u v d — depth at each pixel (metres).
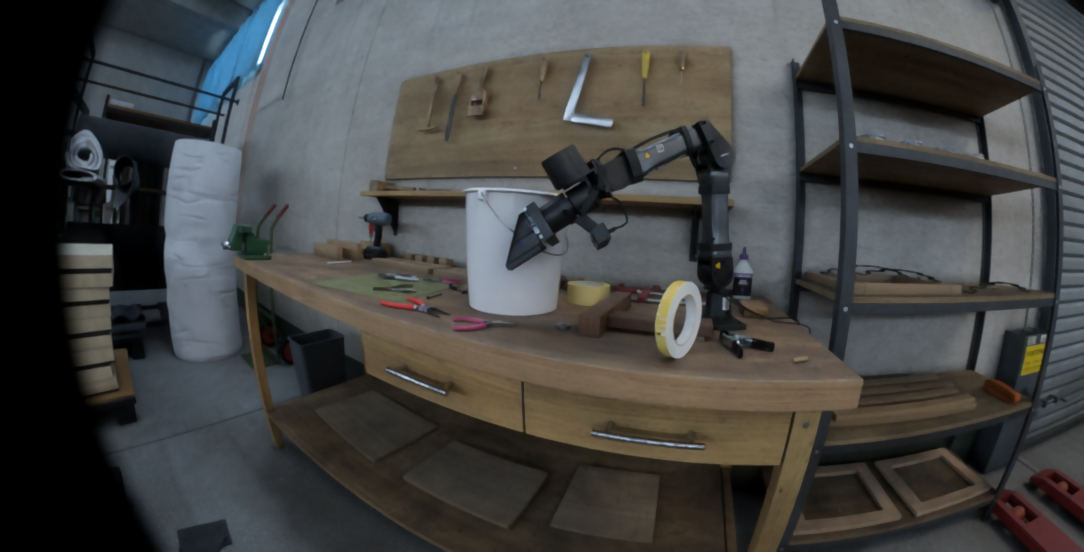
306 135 1.706
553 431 0.506
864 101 1.125
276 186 1.788
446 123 1.414
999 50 0.965
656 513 0.835
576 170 0.598
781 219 1.177
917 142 0.743
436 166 1.414
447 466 0.890
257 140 1.948
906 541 0.637
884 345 1.084
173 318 0.758
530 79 1.343
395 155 1.470
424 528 0.595
